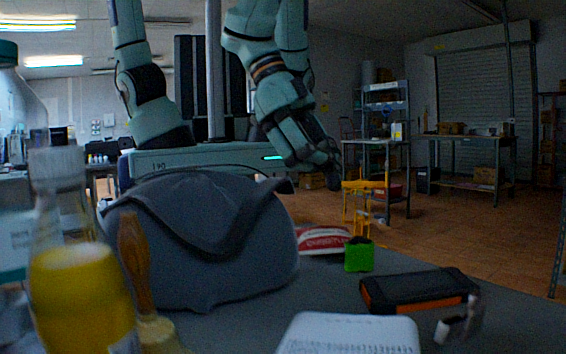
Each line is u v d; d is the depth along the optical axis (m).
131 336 0.173
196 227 0.383
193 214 0.384
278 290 0.445
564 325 0.274
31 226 0.216
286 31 0.844
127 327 0.169
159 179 0.388
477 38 4.889
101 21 4.117
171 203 0.371
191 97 1.078
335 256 0.560
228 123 1.125
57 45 4.749
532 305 0.323
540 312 0.305
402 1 4.147
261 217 0.417
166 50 6.414
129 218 0.238
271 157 0.882
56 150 0.147
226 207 0.396
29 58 5.127
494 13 4.155
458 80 5.655
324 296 0.422
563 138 4.103
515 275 1.815
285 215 0.440
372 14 4.796
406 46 6.638
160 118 0.825
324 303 0.403
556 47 3.984
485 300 0.358
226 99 1.119
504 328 0.292
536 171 4.208
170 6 4.040
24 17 3.374
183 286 0.360
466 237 2.652
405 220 3.328
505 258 2.101
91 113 7.877
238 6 0.525
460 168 5.874
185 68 1.059
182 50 1.047
